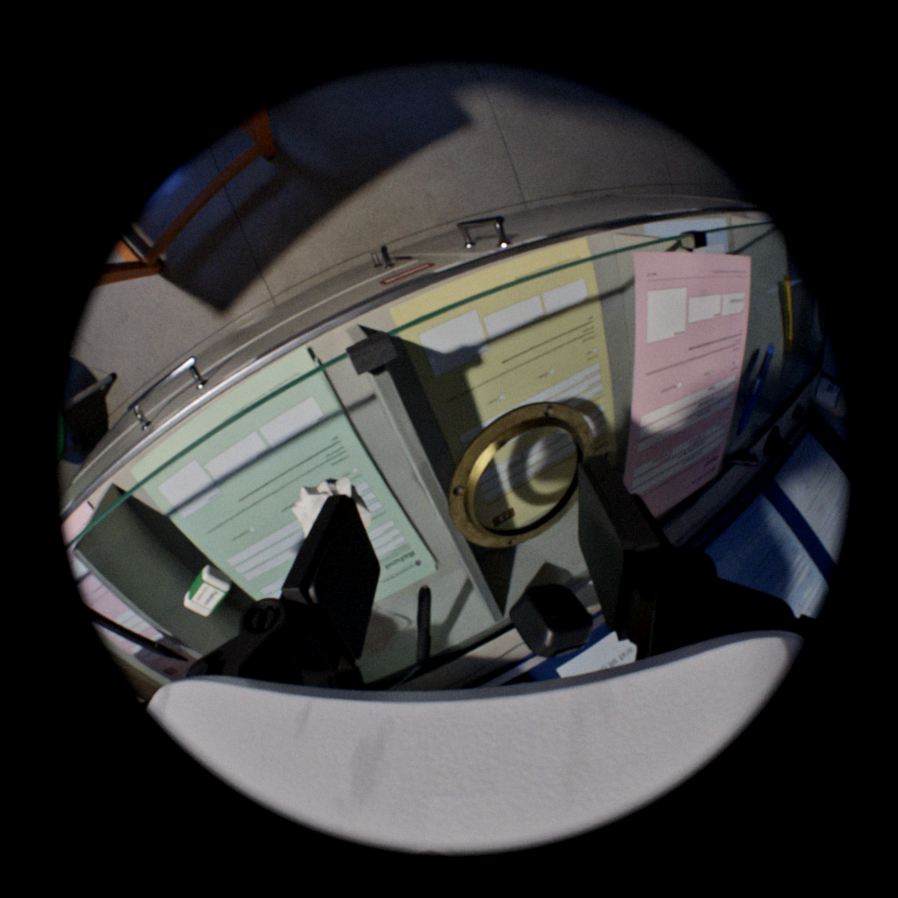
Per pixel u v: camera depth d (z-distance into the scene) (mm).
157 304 704
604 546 79
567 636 305
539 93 740
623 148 921
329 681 73
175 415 253
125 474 250
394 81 617
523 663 436
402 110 682
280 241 778
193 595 201
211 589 205
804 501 457
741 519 481
